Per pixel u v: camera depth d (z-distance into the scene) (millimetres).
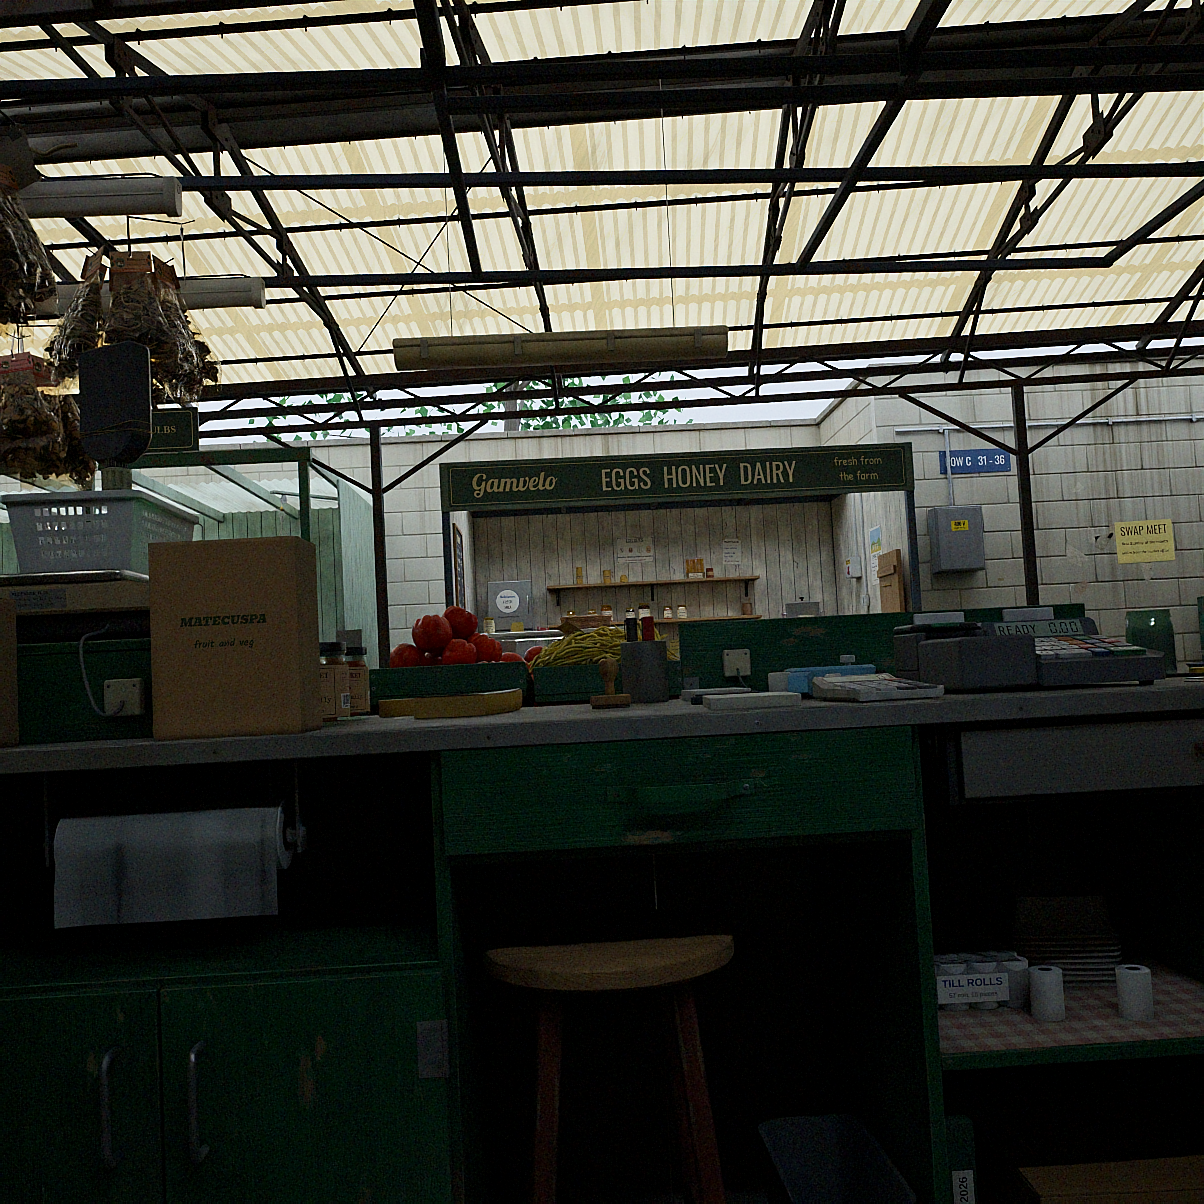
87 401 1796
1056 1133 1487
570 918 1499
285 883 1796
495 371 7090
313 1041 1221
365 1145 1217
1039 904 1515
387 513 9626
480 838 1240
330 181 2903
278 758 1236
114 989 1228
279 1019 1221
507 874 1810
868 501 8021
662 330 4237
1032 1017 1378
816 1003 1816
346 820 1806
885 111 2626
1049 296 6729
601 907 1812
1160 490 8134
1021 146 5384
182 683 1249
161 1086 1219
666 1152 1793
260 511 9426
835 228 5983
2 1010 1211
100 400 1783
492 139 4397
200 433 7172
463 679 2347
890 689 1297
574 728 1249
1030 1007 1418
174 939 1427
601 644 2655
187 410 6988
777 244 5605
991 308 6841
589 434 9717
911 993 1304
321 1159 1214
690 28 4350
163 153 4336
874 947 1455
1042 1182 1352
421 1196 1216
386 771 1813
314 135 5098
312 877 1799
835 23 3691
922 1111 1284
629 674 1745
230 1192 1209
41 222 5651
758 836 1252
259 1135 1213
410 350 4202
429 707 1541
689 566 8948
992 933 1802
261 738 1237
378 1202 1214
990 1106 1587
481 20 4145
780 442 9783
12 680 1300
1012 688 1514
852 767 1260
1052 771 1283
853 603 8573
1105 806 1732
